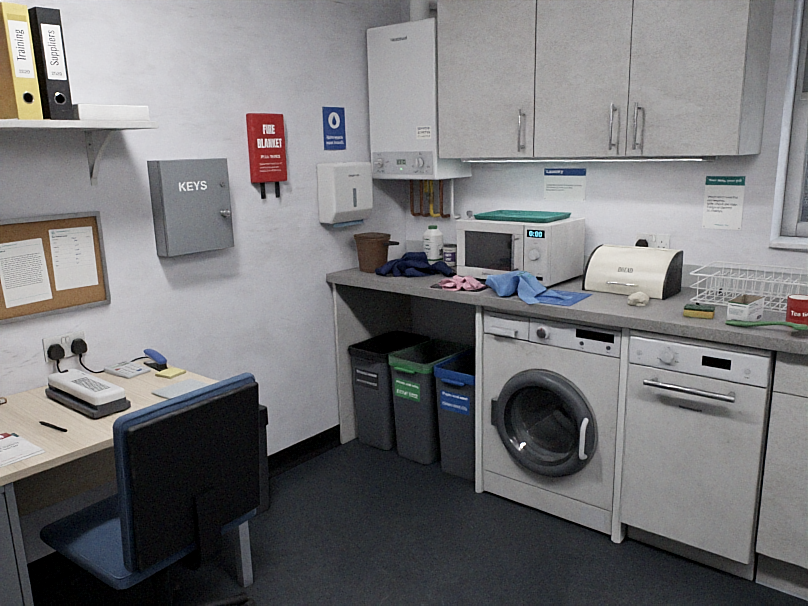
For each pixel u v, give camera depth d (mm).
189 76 2643
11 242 2219
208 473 1821
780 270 2608
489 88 2891
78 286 2406
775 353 2171
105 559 1803
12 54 1931
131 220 2537
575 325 2560
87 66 2343
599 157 2718
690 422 2319
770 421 2173
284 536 2718
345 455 3421
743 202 2643
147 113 2290
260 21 2861
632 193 2919
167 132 2602
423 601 2310
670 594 2314
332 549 2622
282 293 3147
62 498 2398
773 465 2193
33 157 2248
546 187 3169
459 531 2723
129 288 2566
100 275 2463
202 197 2653
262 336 3089
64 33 2272
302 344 3285
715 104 2339
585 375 2577
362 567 2505
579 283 2952
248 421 1901
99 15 2351
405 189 3718
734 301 2277
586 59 2598
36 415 2088
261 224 3002
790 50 2468
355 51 3303
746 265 2682
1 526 1721
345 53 3254
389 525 2779
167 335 2716
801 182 2654
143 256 2593
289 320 3201
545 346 2665
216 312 2881
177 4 2566
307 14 3048
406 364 3210
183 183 2581
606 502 2624
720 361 2211
